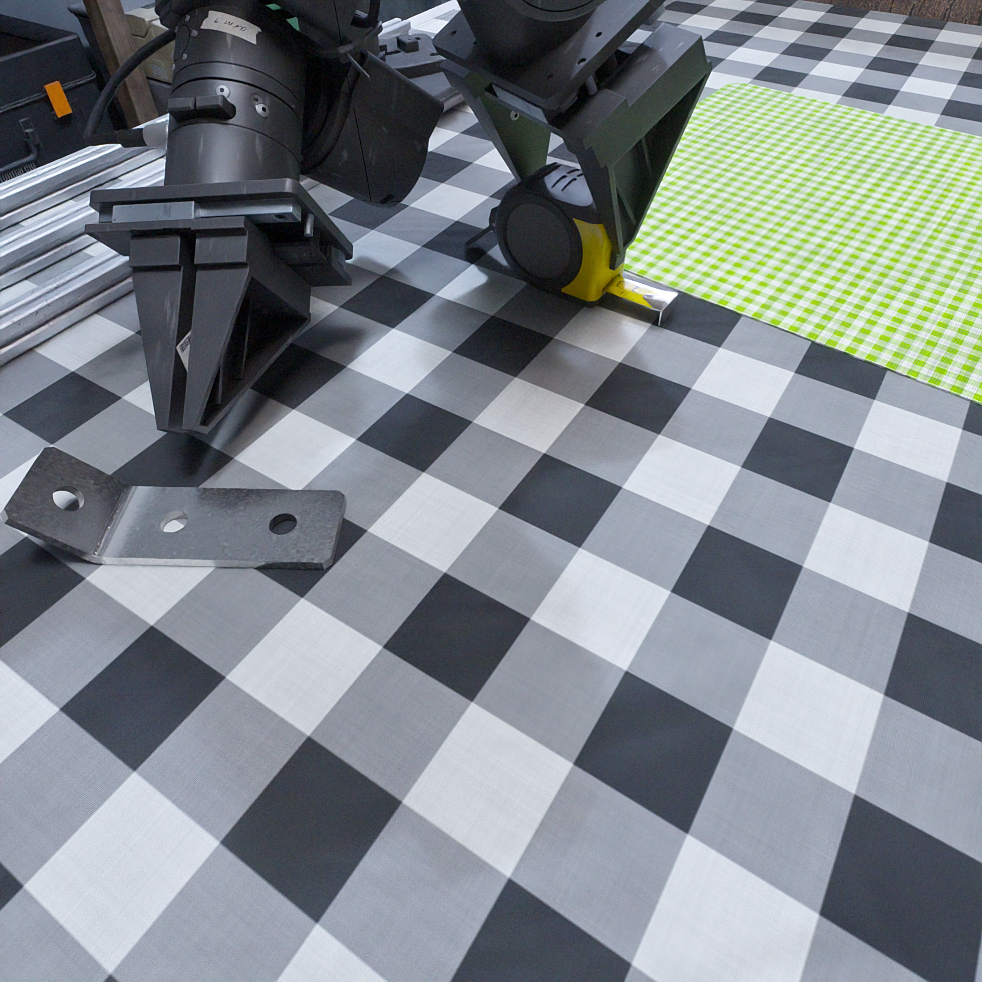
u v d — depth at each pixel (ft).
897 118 1.994
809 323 1.347
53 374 1.274
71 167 1.696
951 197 1.679
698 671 0.874
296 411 1.201
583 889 0.715
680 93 1.058
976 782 0.782
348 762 0.803
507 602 0.943
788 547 1.000
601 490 1.075
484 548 1.004
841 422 1.170
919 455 1.118
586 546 1.004
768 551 0.995
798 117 2.005
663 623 0.920
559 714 0.839
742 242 1.550
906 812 0.761
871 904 0.704
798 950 0.679
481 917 0.700
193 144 1.064
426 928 0.694
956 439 1.141
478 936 0.689
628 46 2.442
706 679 0.867
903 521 1.029
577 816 0.762
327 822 0.760
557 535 1.018
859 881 0.718
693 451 1.129
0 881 0.725
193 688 0.865
